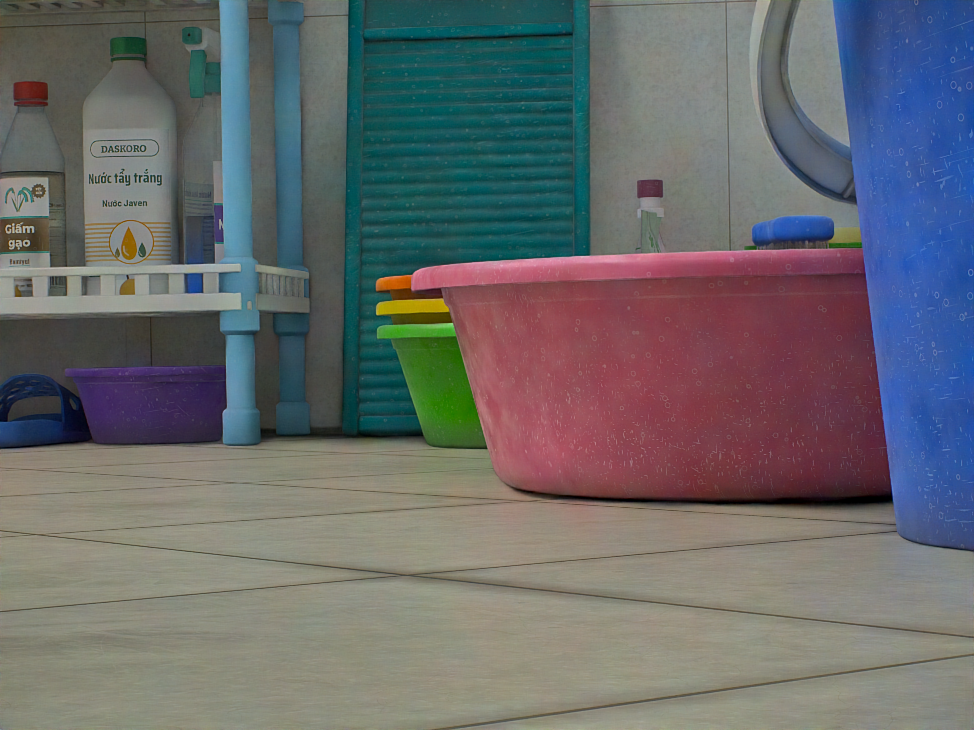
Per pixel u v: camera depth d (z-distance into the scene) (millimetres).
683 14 2407
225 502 1360
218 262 2349
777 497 1258
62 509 1323
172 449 2133
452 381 2017
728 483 1256
